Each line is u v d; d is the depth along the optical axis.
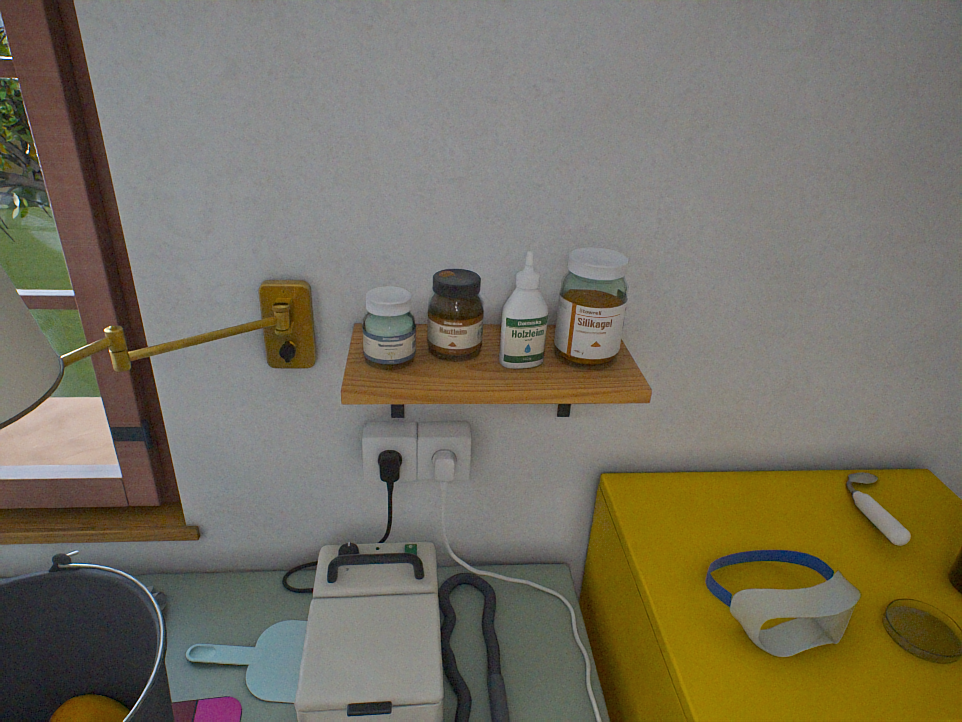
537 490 1.127
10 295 0.581
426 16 0.776
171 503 1.146
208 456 1.041
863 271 0.980
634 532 0.975
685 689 0.753
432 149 0.848
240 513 1.100
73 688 0.841
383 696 0.766
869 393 1.087
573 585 1.144
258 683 0.949
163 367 0.962
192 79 0.788
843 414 1.103
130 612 0.777
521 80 0.817
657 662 0.834
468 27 0.785
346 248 0.900
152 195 0.847
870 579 0.914
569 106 0.837
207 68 0.783
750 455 1.129
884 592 0.894
